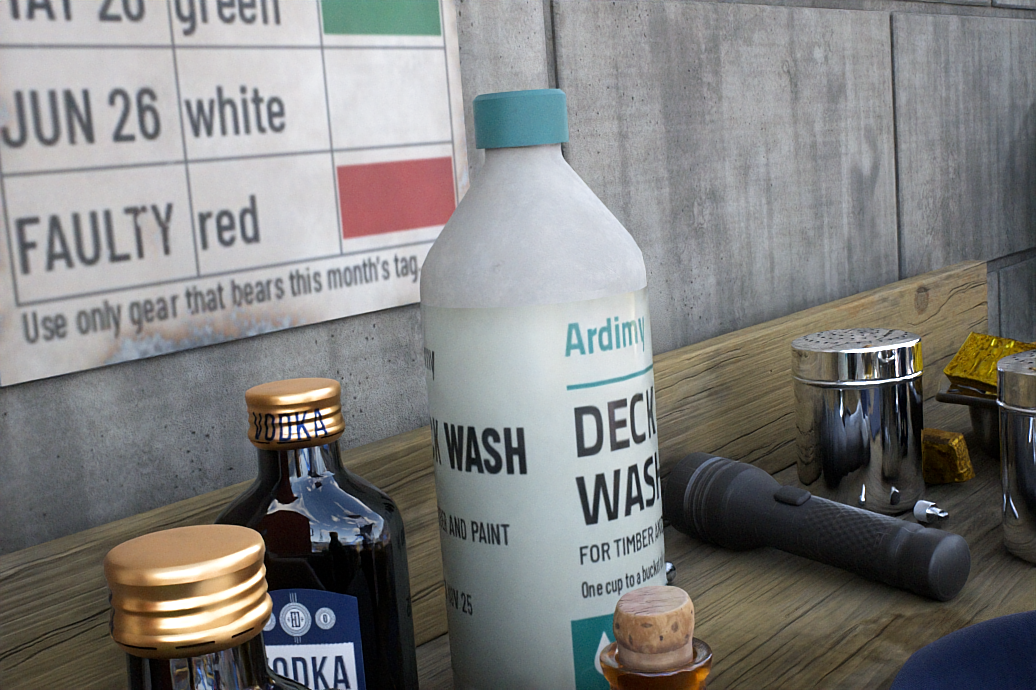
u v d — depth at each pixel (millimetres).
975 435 855
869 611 611
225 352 592
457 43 694
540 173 496
